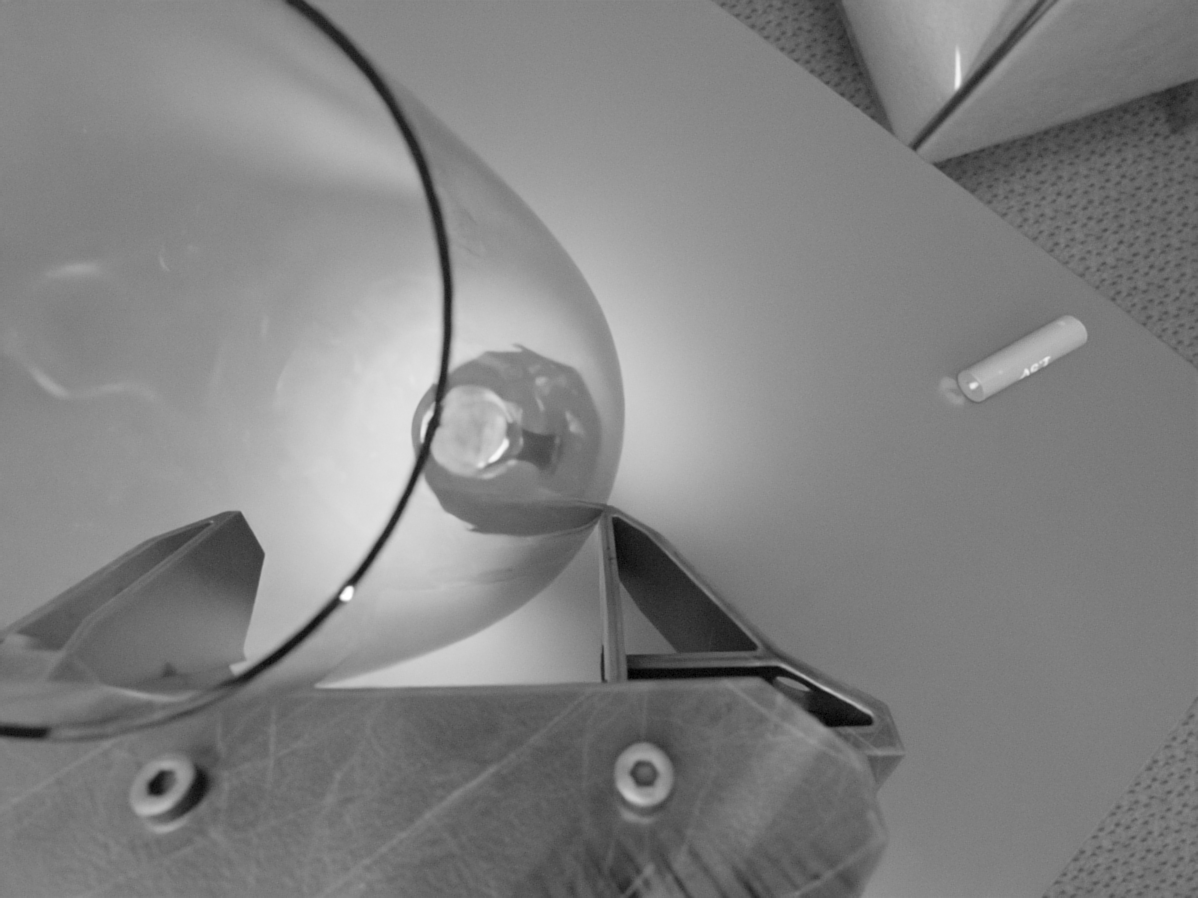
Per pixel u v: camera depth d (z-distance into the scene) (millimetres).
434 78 277
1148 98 1036
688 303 269
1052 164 1037
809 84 271
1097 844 984
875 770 85
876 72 724
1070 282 263
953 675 257
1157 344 260
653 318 269
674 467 266
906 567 260
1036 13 495
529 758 51
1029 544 259
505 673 264
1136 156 1032
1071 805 253
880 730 84
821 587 261
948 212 266
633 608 263
